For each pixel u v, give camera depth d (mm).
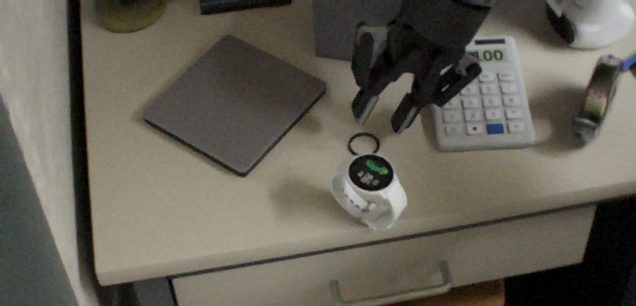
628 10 1155
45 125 1000
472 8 977
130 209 1079
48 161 984
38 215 328
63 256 981
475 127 1105
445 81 1088
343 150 1114
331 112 1147
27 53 955
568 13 1161
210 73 1172
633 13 1166
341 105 1153
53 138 1038
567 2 1154
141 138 1137
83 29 1247
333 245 1064
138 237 1057
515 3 1241
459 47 1006
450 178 1085
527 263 1214
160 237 1056
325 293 1186
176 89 1159
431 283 1208
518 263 1210
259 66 1175
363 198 1074
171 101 1149
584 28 1154
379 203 1070
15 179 305
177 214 1072
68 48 1263
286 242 1048
